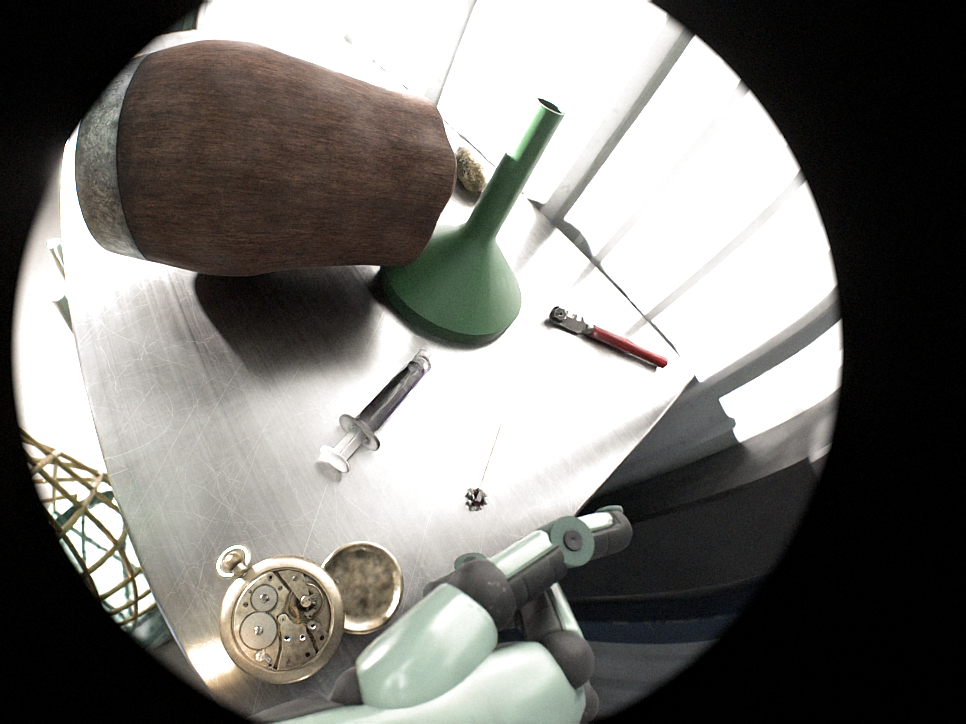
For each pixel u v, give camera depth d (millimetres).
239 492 165
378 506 183
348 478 186
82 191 134
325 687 132
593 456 246
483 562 92
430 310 250
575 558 94
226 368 196
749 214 277
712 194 300
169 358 188
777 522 235
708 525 286
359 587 159
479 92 447
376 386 221
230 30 478
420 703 64
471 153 373
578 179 394
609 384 294
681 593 433
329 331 232
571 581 459
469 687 67
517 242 368
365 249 204
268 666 122
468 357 259
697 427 381
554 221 439
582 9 311
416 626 77
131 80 126
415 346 249
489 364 262
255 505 164
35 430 798
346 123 161
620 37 292
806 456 213
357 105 166
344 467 178
